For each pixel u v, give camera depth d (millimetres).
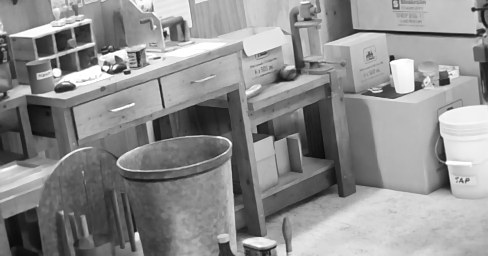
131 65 4989
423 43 6117
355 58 5910
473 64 5921
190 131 6079
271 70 5657
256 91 5448
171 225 3001
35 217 5475
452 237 5118
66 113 4692
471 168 5493
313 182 5821
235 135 5416
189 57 5066
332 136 5792
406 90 5774
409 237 5201
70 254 3241
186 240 3012
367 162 5922
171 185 2963
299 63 5781
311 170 5853
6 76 4798
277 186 5689
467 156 5481
